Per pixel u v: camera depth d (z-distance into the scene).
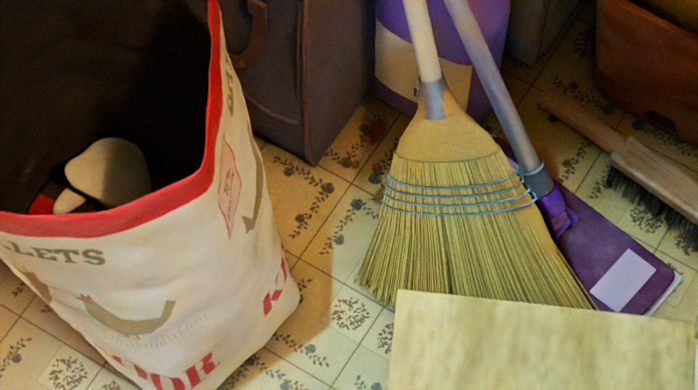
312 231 2.153
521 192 1.973
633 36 2.056
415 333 1.741
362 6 2.032
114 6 1.913
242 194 1.824
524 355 1.731
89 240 1.658
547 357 1.731
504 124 2.016
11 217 1.633
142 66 2.007
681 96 2.111
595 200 2.174
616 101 2.213
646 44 2.055
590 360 1.730
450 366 1.726
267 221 1.940
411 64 2.118
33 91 2.024
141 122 2.113
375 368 2.076
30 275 1.817
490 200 1.975
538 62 2.259
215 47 1.716
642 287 2.103
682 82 2.082
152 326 1.822
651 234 2.154
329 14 1.961
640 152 2.122
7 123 2.028
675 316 2.107
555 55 2.264
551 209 2.085
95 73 2.053
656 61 2.075
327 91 2.068
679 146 2.207
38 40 1.946
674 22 2.027
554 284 2.034
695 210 2.089
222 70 1.733
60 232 1.651
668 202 2.106
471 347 1.735
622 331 1.743
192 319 1.863
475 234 1.997
